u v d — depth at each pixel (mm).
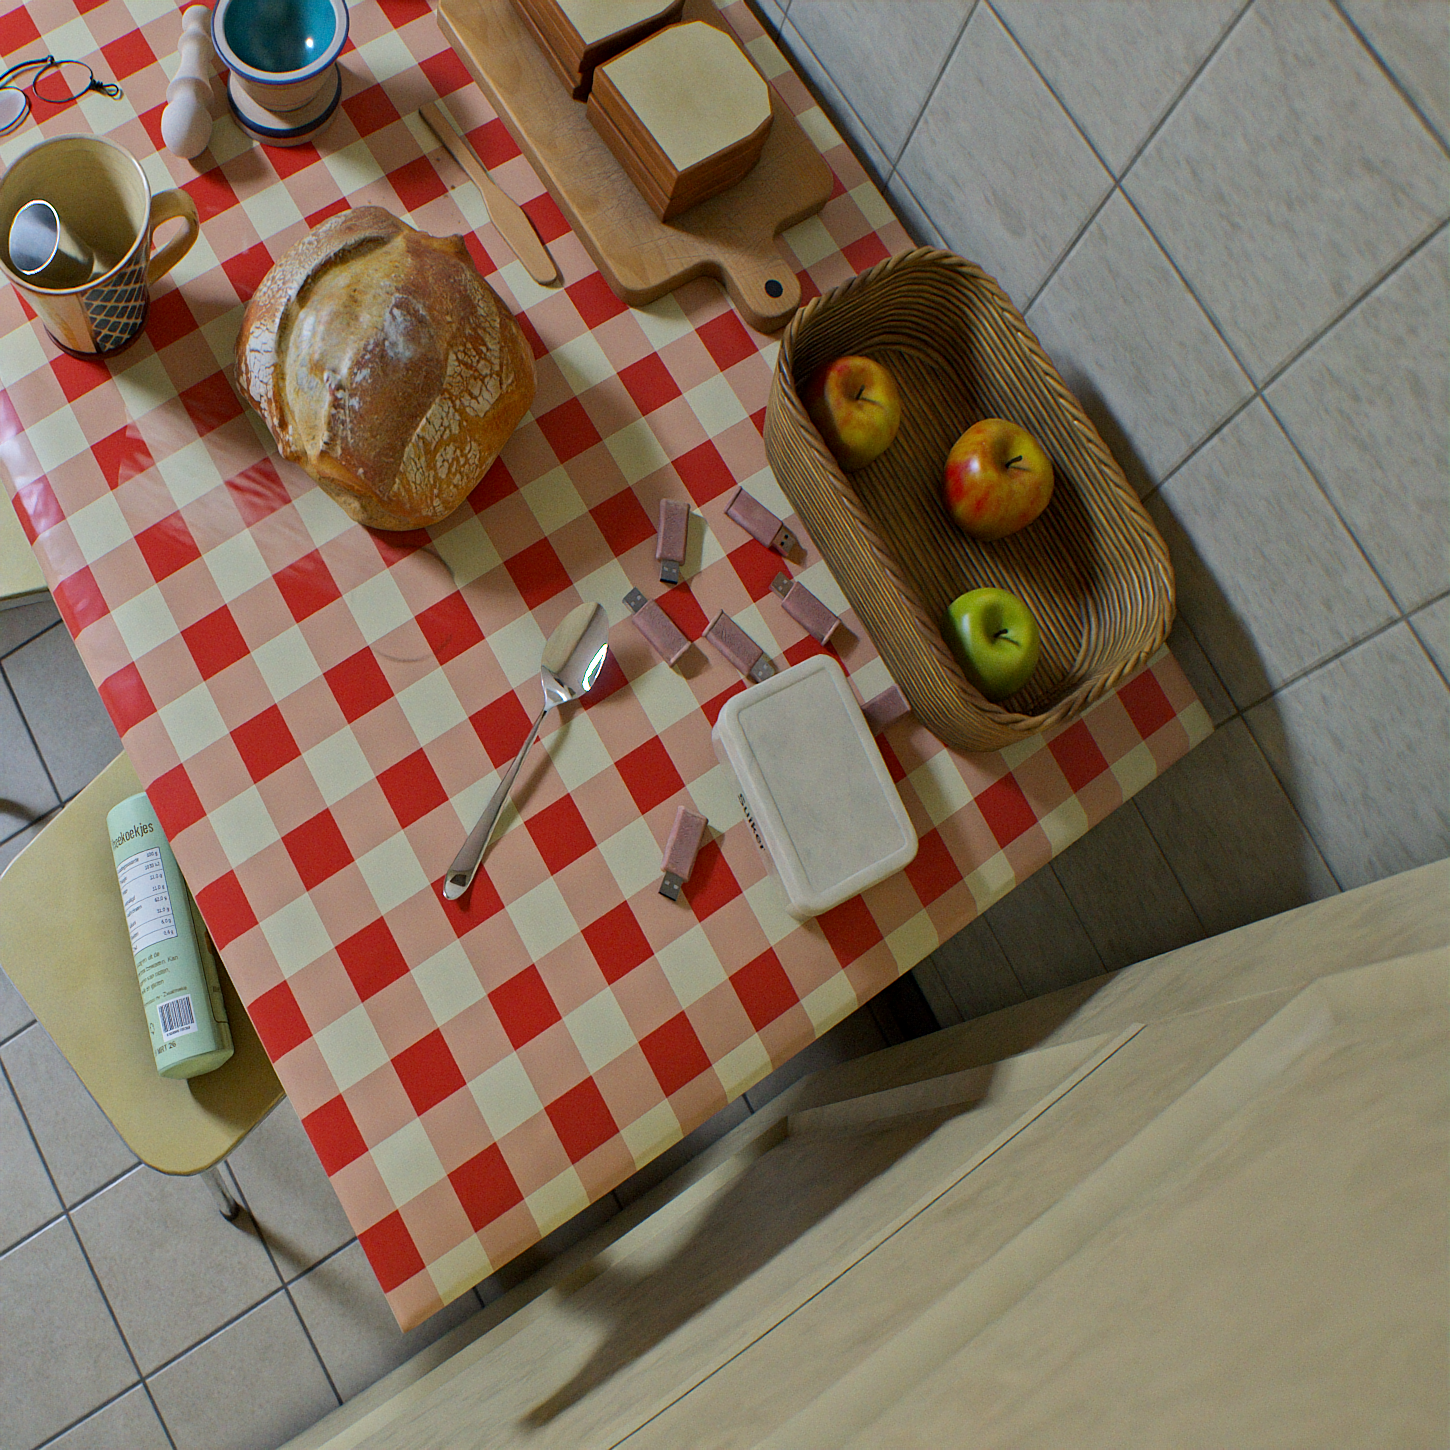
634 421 833
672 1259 1019
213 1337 1459
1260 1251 362
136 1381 1449
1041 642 801
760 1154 1240
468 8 877
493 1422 880
